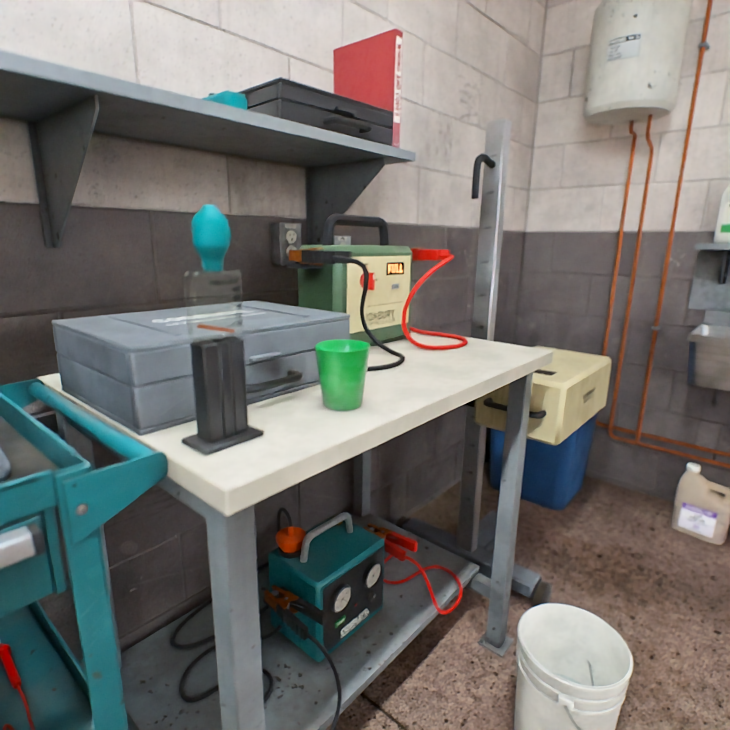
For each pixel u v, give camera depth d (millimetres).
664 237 2078
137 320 820
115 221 990
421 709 1232
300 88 958
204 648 1149
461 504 1682
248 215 1228
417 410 776
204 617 1243
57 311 941
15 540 474
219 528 579
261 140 986
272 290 1322
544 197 2374
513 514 1306
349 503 1752
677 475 2208
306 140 979
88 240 958
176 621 1229
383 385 898
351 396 750
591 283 2307
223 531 573
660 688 1299
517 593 1644
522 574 1589
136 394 637
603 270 2259
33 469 588
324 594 1061
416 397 832
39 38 843
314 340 866
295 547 1128
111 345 660
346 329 925
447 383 917
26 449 644
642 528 2032
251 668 645
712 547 1911
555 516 2112
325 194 1319
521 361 1096
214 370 598
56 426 973
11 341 891
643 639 1460
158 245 1065
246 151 1111
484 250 1457
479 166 1323
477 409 1457
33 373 927
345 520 1227
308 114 982
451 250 1975
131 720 982
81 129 737
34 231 888
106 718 598
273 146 1047
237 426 640
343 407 754
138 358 630
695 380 1770
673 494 2233
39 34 842
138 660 1114
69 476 516
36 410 942
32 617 870
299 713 995
